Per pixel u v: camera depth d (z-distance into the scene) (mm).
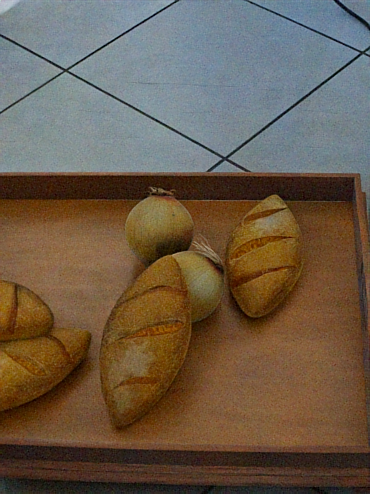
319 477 938
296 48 1463
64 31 1519
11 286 1047
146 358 976
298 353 1044
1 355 1001
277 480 939
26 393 987
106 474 951
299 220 1179
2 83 1435
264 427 983
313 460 925
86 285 1122
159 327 984
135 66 1447
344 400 1000
